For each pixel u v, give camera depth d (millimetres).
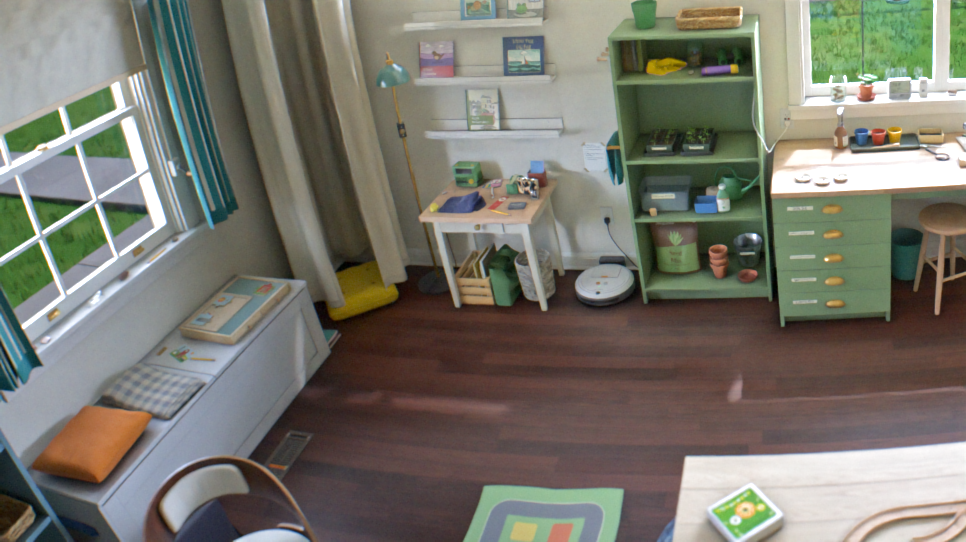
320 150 3522
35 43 1832
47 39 1890
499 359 3171
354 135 3273
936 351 3328
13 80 1725
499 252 3714
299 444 2446
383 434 2596
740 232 4003
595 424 2813
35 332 1726
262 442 2409
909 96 3895
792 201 3320
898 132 3768
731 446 2736
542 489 2427
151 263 2320
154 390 2028
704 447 2724
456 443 2614
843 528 1799
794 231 3364
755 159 3512
